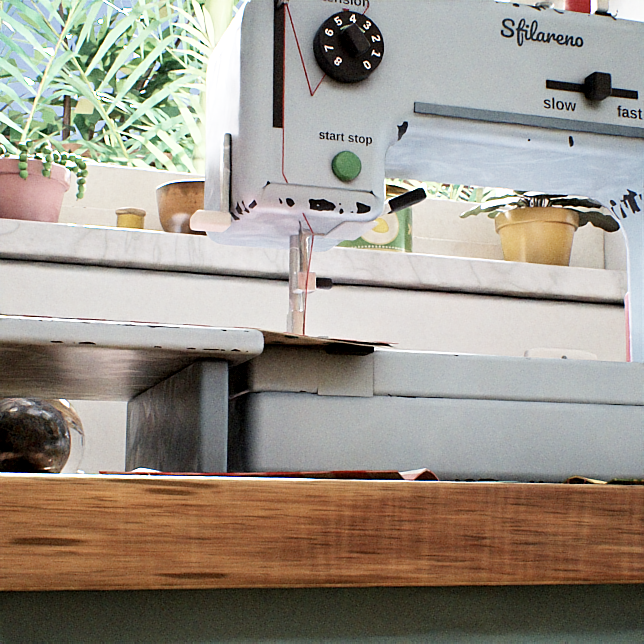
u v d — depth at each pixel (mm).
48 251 1114
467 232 1457
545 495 460
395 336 1239
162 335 577
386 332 1237
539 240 1340
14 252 1106
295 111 690
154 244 1148
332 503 432
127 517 407
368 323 1231
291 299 735
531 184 821
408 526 440
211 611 451
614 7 1503
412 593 479
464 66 727
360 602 471
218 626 452
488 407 667
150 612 444
